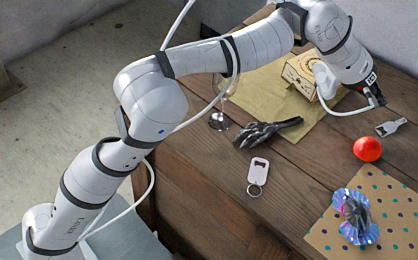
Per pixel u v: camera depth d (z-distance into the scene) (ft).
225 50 2.079
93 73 6.482
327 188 2.900
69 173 2.322
